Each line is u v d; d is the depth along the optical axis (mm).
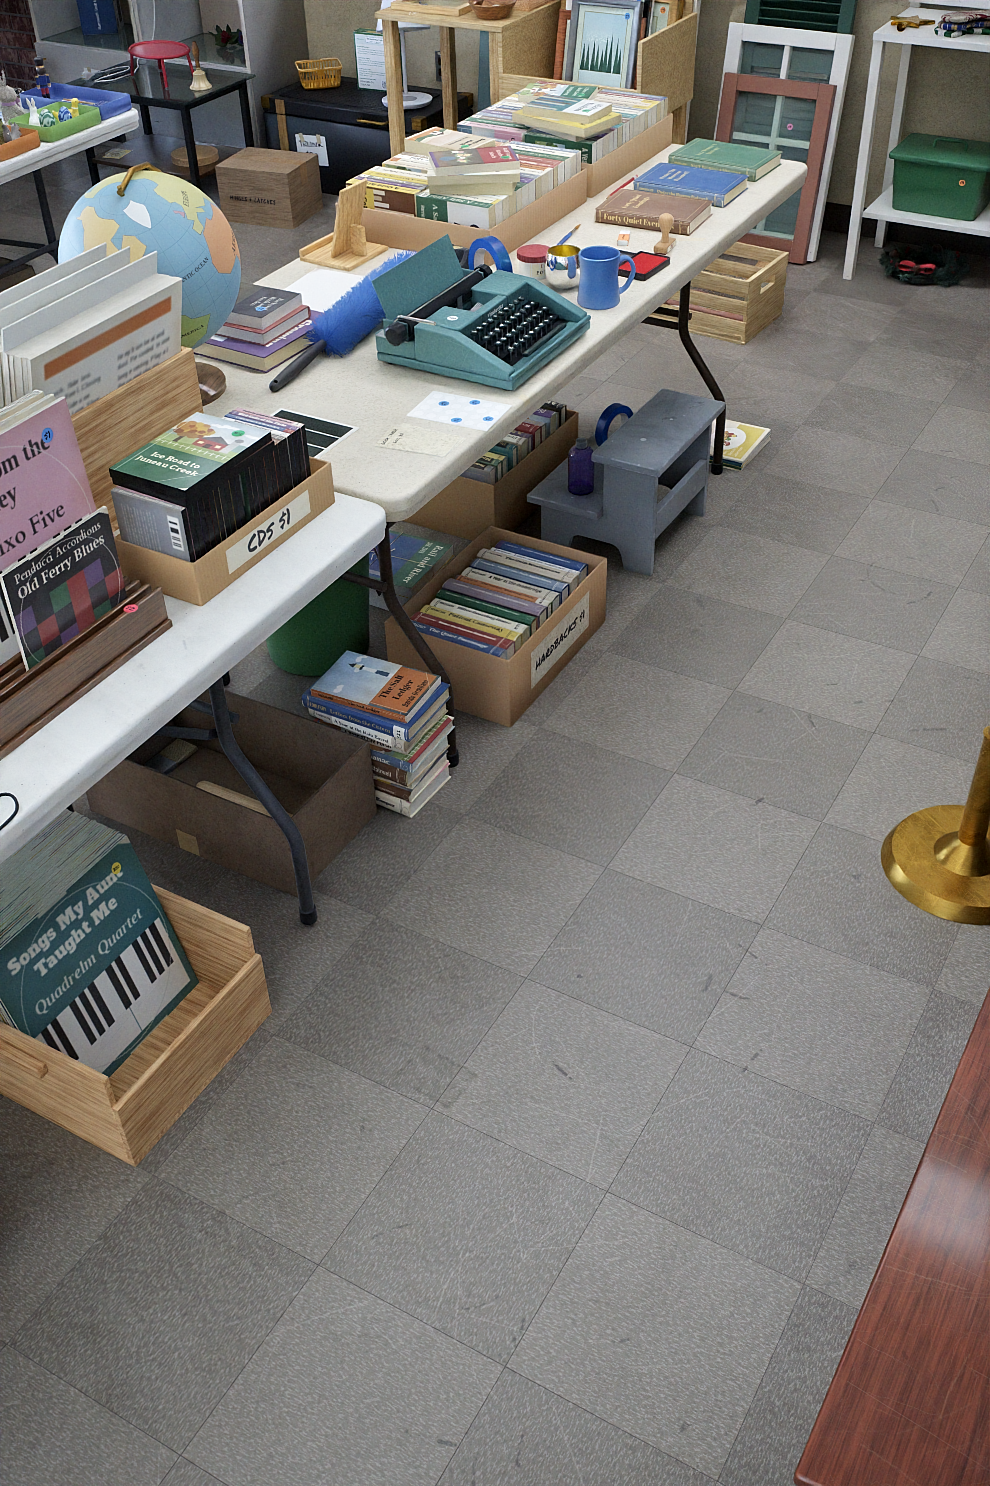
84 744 1769
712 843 2672
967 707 2968
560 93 3480
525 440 3546
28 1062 2100
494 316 2564
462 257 2895
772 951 2460
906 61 4593
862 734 2909
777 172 3372
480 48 5110
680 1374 1887
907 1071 2256
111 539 1856
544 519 3450
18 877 2195
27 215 5465
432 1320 1955
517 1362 1905
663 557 3449
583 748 2897
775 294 4450
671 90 4538
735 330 4364
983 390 4099
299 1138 2189
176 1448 1828
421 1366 1905
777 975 2418
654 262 2915
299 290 2884
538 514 3622
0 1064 2196
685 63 4568
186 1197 2114
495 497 3420
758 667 3095
